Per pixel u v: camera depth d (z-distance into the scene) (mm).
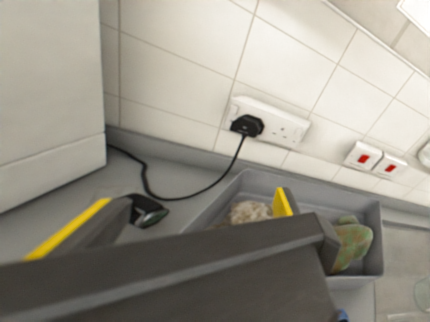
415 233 678
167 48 301
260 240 80
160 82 328
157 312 51
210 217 348
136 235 298
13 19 171
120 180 339
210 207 323
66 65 218
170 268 60
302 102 401
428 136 536
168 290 56
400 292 468
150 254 62
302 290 68
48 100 221
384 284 462
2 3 162
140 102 341
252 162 468
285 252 80
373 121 467
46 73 207
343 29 333
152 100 343
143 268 57
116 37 282
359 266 462
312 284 71
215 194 409
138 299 52
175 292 56
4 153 212
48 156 250
